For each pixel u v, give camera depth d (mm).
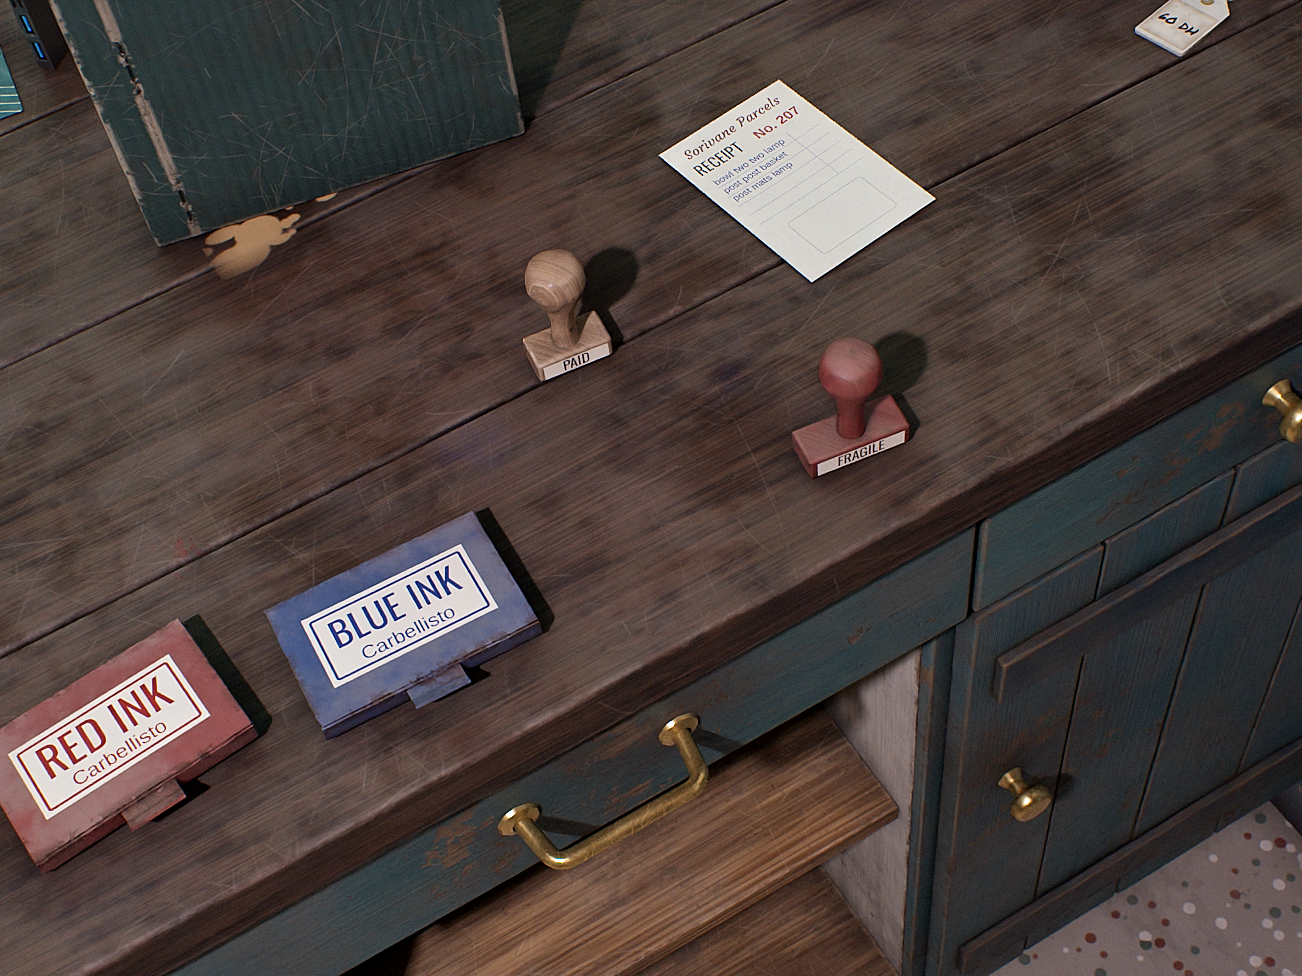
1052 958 1612
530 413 909
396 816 803
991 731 1128
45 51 1078
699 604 837
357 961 912
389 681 810
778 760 1292
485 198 996
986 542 943
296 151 976
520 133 1018
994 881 1337
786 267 947
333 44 931
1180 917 1622
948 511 866
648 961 1229
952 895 1311
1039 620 1047
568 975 1217
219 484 902
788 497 865
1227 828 1665
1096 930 1623
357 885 858
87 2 867
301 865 791
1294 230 929
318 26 920
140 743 804
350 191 1009
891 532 852
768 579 841
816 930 1521
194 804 803
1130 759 1304
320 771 806
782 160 990
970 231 949
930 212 959
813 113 1007
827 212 965
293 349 948
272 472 903
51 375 953
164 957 786
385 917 895
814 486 868
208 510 894
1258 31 1012
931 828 1252
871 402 872
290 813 796
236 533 885
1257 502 1090
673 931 1228
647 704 848
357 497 890
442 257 975
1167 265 924
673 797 887
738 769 1291
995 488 874
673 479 878
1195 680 1255
